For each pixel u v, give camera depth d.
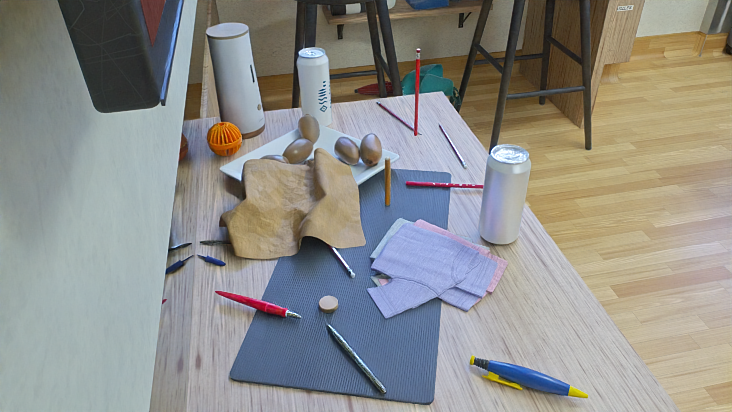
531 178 2.028
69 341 0.234
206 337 0.777
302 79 1.181
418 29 2.557
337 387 0.701
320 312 0.803
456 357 0.739
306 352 0.746
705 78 2.673
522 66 2.738
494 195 0.861
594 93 2.221
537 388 0.685
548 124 2.348
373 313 0.799
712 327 1.455
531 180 2.018
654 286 1.579
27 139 0.222
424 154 1.152
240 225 0.908
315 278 0.859
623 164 2.088
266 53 2.478
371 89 2.566
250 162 0.995
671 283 1.586
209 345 0.765
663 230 1.775
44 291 0.217
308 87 1.184
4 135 0.203
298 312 0.804
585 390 0.694
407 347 0.749
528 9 2.598
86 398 0.244
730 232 1.759
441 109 1.312
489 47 2.681
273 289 0.843
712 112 2.398
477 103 2.520
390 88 2.590
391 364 0.727
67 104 0.272
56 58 0.266
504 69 1.968
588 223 1.812
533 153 2.165
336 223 0.938
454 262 0.852
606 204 1.892
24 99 0.224
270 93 2.586
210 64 1.628
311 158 1.050
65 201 0.252
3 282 0.187
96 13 0.139
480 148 1.166
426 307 0.806
